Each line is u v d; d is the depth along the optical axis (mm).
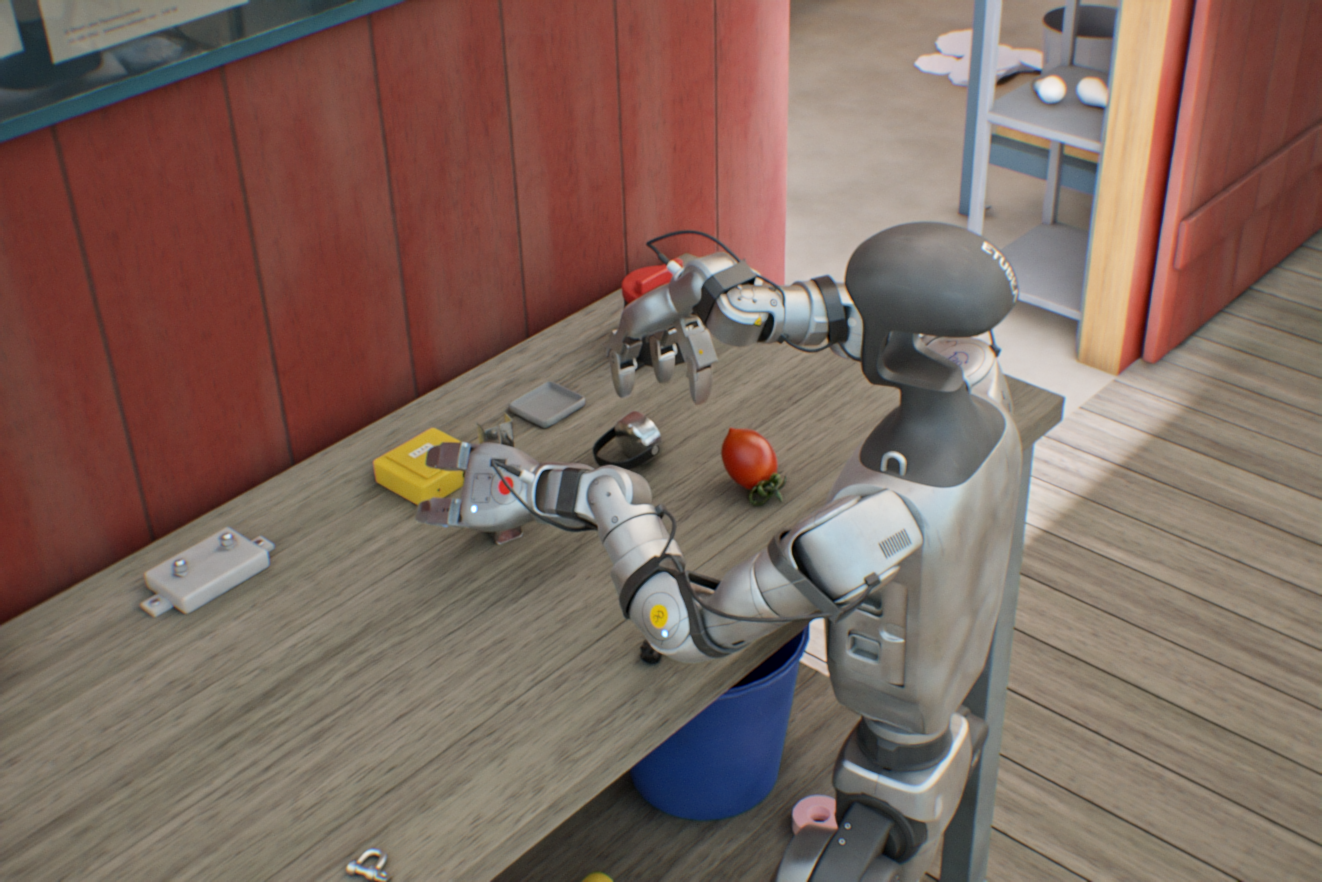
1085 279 3718
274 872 1416
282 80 1748
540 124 2062
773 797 2270
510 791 1487
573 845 2208
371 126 1861
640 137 2213
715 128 2326
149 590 1740
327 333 1920
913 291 1366
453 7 1889
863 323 1408
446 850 1431
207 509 1878
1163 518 3286
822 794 2272
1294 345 3820
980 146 3752
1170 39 3322
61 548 1748
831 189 4570
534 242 2129
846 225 4386
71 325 1662
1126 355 3727
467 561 1767
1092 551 3208
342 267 1902
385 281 1959
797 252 4266
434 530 1814
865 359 1429
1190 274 3702
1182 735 2785
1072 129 3610
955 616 1493
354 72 1816
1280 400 3629
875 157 4737
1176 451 3478
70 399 1691
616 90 2144
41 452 1688
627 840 2212
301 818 1467
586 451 1935
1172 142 3506
